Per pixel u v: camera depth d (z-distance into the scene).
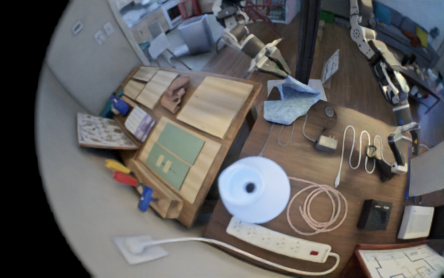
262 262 0.281
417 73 1.020
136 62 0.872
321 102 0.523
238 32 0.334
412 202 0.289
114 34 0.529
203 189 0.399
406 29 1.638
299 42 0.531
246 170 0.308
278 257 0.288
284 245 0.282
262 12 1.844
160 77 0.675
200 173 0.420
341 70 1.646
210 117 0.506
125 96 0.678
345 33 2.190
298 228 0.329
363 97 1.423
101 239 0.061
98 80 0.548
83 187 0.110
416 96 1.210
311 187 0.385
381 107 1.344
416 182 0.292
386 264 0.155
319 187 0.382
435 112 1.228
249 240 0.294
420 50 1.454
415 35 1.390
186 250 0.230
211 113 0.515
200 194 0.391
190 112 0.526
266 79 1.617
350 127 0.465
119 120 0.577
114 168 0.265
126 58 0.752
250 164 0.258
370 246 0.241
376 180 0.364
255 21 2.516
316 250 0.265
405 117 0.262
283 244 0.284
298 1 2.432
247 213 0.236
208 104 0.536
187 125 0.516
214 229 0.336
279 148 0.451
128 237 0.127
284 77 0.421
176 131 0.497
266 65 0.380
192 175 0.417
